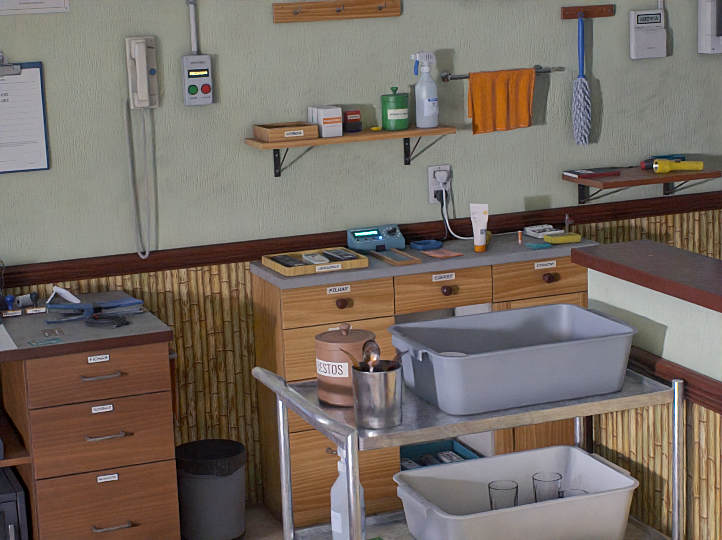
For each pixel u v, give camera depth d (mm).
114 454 4287
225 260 4951
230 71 4867
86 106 4725
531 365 3195
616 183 5115
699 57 5461
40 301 4710
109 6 4699
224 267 4962
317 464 4844
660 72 5415
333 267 4769
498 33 5171
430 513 3291
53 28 4651
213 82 4853
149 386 4291
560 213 5342
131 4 4722
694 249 5581
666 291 3285
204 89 4802
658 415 3419
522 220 5296
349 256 4852
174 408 4530
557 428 5140
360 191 5089
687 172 5244
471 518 3199
